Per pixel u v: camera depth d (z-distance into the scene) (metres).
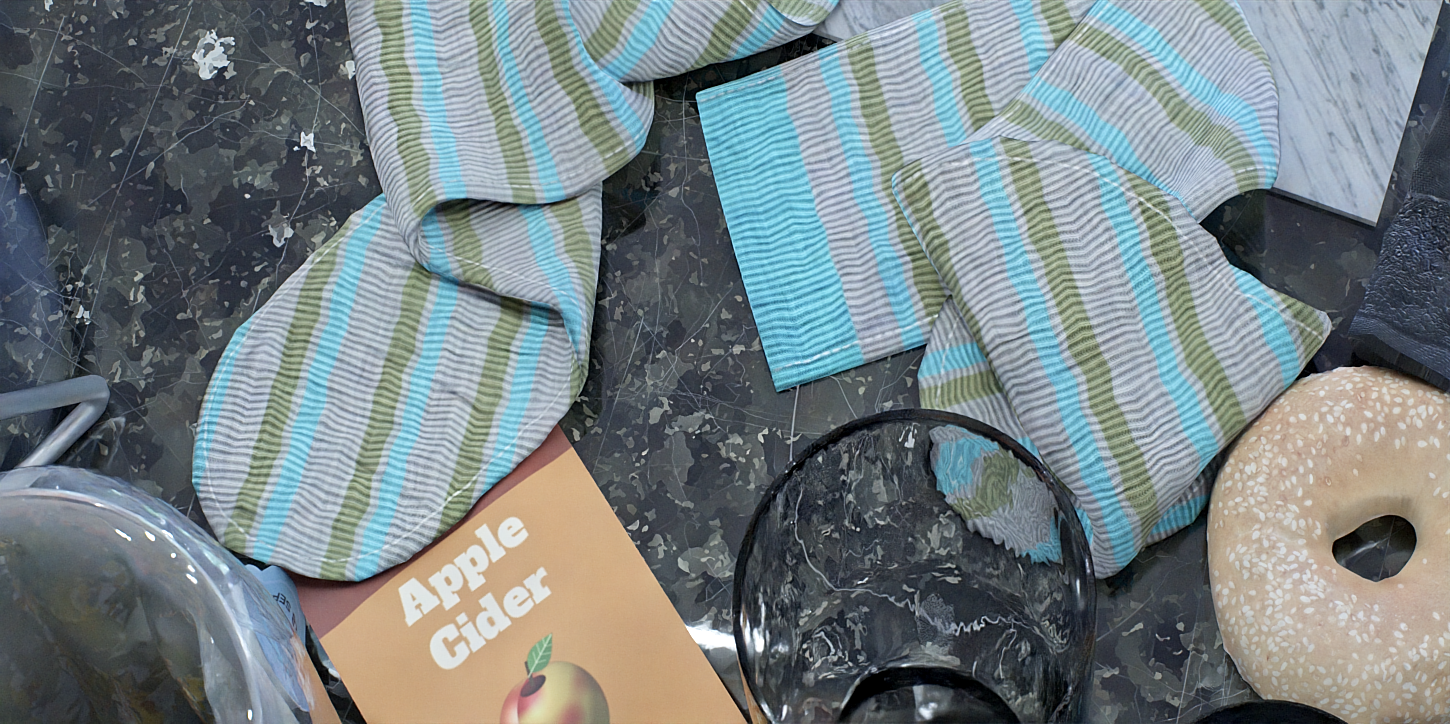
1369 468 0.736
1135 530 0.740
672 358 0.789
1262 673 0.724
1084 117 0.782
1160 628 0.749
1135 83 0.782
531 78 0.793
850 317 0.783
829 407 0.779
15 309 0.813
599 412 0.785
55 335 0.809
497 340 0.790
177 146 0.826
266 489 0.778
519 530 0.770
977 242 0.755
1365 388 0.741
